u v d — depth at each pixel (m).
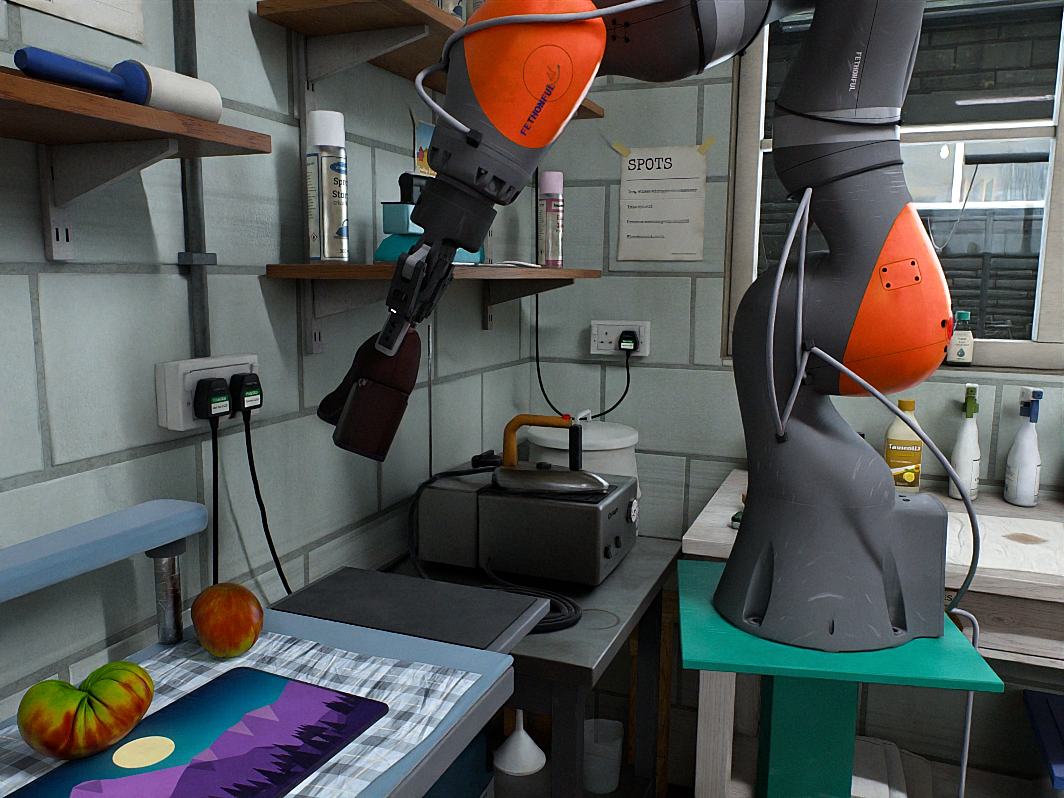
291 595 1.166
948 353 1.891
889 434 1.843
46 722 0.707
